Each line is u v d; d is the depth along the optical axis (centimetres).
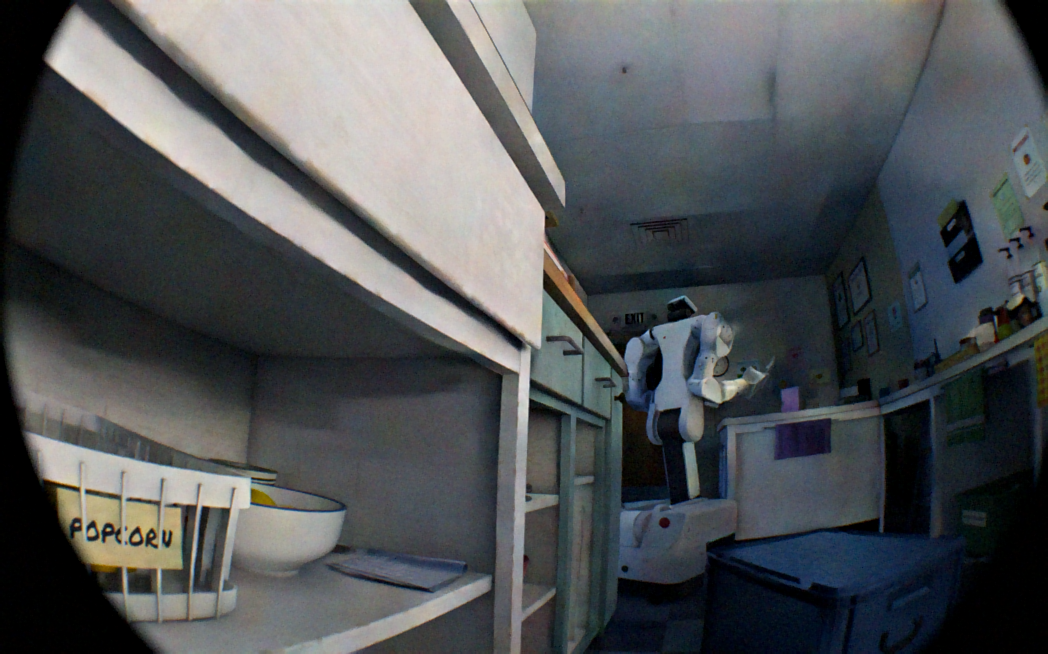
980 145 162.0
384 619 24.6
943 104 192.6
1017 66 110.7
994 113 141.6
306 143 18.7
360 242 25.1
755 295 536.0
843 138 285.6
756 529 213.6
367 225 25.8
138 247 25.9
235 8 13.9
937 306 234.7
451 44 33.4
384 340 45.4
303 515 28.4
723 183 356.4
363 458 49.8
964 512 112.8
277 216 19.1
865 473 203.3
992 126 146.3
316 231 21.6
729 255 478.2
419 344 46.1
